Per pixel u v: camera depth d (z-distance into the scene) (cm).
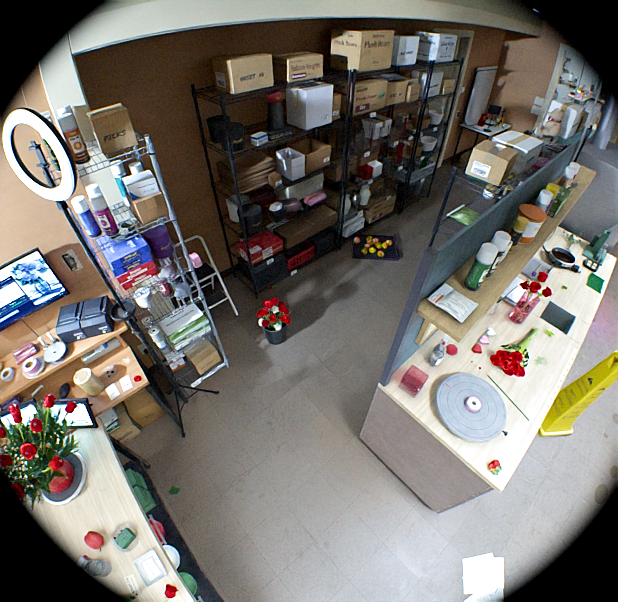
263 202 281.0
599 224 236.1
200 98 219.7
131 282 165.7
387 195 397.5
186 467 209.6
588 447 213.4
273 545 178.8
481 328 181.5
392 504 195.4
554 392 152.1
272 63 219.4
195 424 231.3
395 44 265.2
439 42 288.7
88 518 123.0
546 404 147.7
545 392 152.3
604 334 289.2
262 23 214.8
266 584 163.7
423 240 390.4
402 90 299.2
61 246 156.7
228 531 183.3
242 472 208.8
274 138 228.0
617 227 225.1
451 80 338.8
